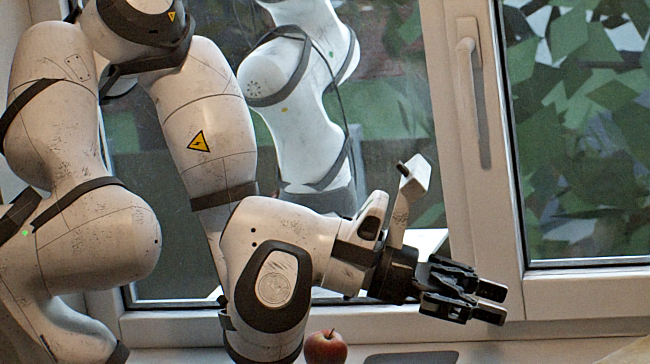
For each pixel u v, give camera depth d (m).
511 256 2.207
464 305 1.909
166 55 1.945
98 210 1.749
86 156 1.805
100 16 1.916
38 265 1.731
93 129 1.852
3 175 2.162
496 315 1.932
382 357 2.256
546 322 2.249
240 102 1.984
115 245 1.739
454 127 2.194
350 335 2.309
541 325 2.252
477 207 2.196
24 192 1.755
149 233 1.763
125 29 1.909
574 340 2.245
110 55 1.942
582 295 2.205
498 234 2.202
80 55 1.889
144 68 1.957
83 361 1.770
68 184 1.768
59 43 1.880
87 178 1.777
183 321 2.351
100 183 1.775
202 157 1.942
